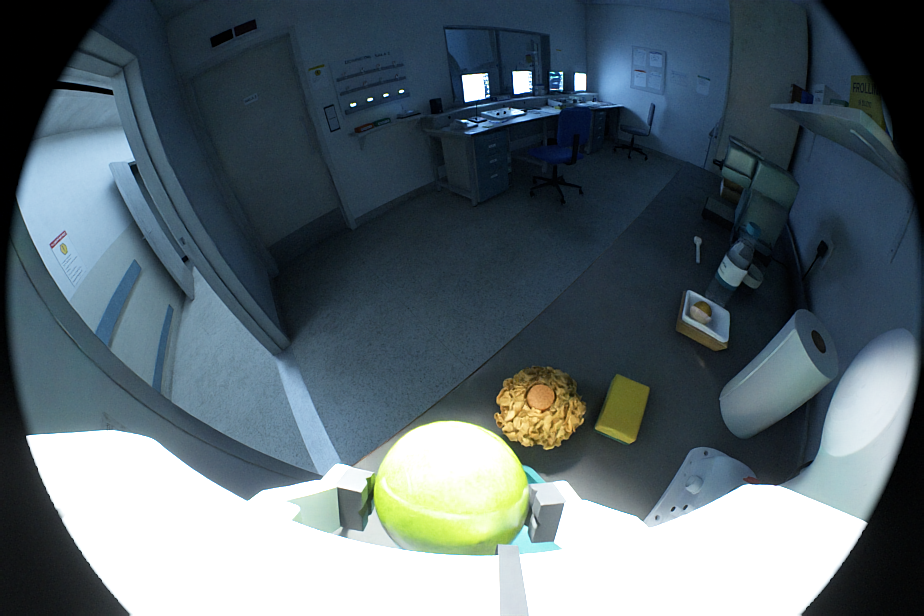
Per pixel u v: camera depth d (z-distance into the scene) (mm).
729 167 522
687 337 421
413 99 2287
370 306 1848
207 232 986
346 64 1666
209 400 1355
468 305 1755
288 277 2241
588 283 553
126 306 1117
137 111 378
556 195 2689
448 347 1549
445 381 1400
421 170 2837
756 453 229
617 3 2199
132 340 1083
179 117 837
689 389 352
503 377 431
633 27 2395
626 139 3930
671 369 386
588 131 2080
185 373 1530
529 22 2407
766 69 408
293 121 1764
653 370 393
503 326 1608
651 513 235
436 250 2208
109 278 929
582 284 553
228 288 1194
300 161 2014
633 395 344
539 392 327
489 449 75
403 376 1444
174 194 750
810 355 140
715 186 889
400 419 1269
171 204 752
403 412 1295
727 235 626
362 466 344
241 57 1101
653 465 287
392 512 60
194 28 586
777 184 398
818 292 296
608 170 3145
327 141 2000
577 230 2210
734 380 300
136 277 1362
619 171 3119
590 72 3570
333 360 1556
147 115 438
